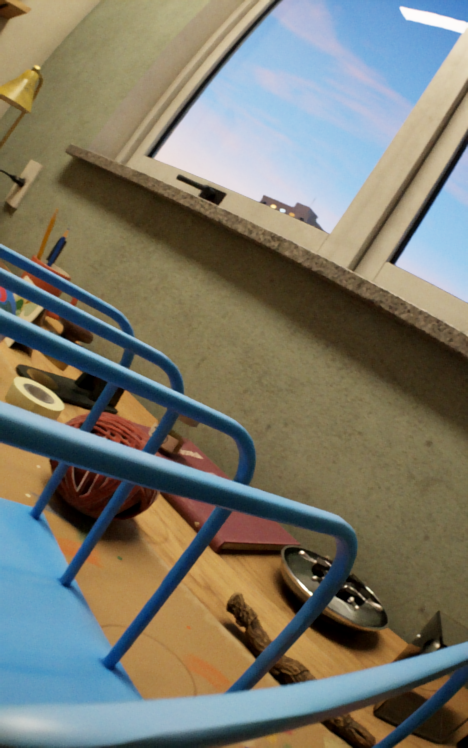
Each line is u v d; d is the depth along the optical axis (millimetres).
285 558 498
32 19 1304
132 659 257
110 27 1271
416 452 568
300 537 611
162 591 210
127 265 898
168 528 448
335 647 406
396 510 561
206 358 754
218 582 408
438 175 737
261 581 456
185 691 254
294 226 850
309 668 350
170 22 1101
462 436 545
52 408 479
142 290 860
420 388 585
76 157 1059
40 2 1275
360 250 762
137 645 272
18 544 264
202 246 818
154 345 813
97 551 343
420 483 556
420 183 750
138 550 380
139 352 223
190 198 819
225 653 314
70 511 370
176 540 436
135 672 247
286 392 674
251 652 333
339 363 646
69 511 369
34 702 163
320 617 424
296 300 703
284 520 129
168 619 316
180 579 211
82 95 1193
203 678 275
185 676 268
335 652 397
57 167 1134
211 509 510
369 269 759
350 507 590
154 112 1122
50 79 1350
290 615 422
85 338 560
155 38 1107
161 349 803
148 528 425
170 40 1067
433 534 532
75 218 1026
